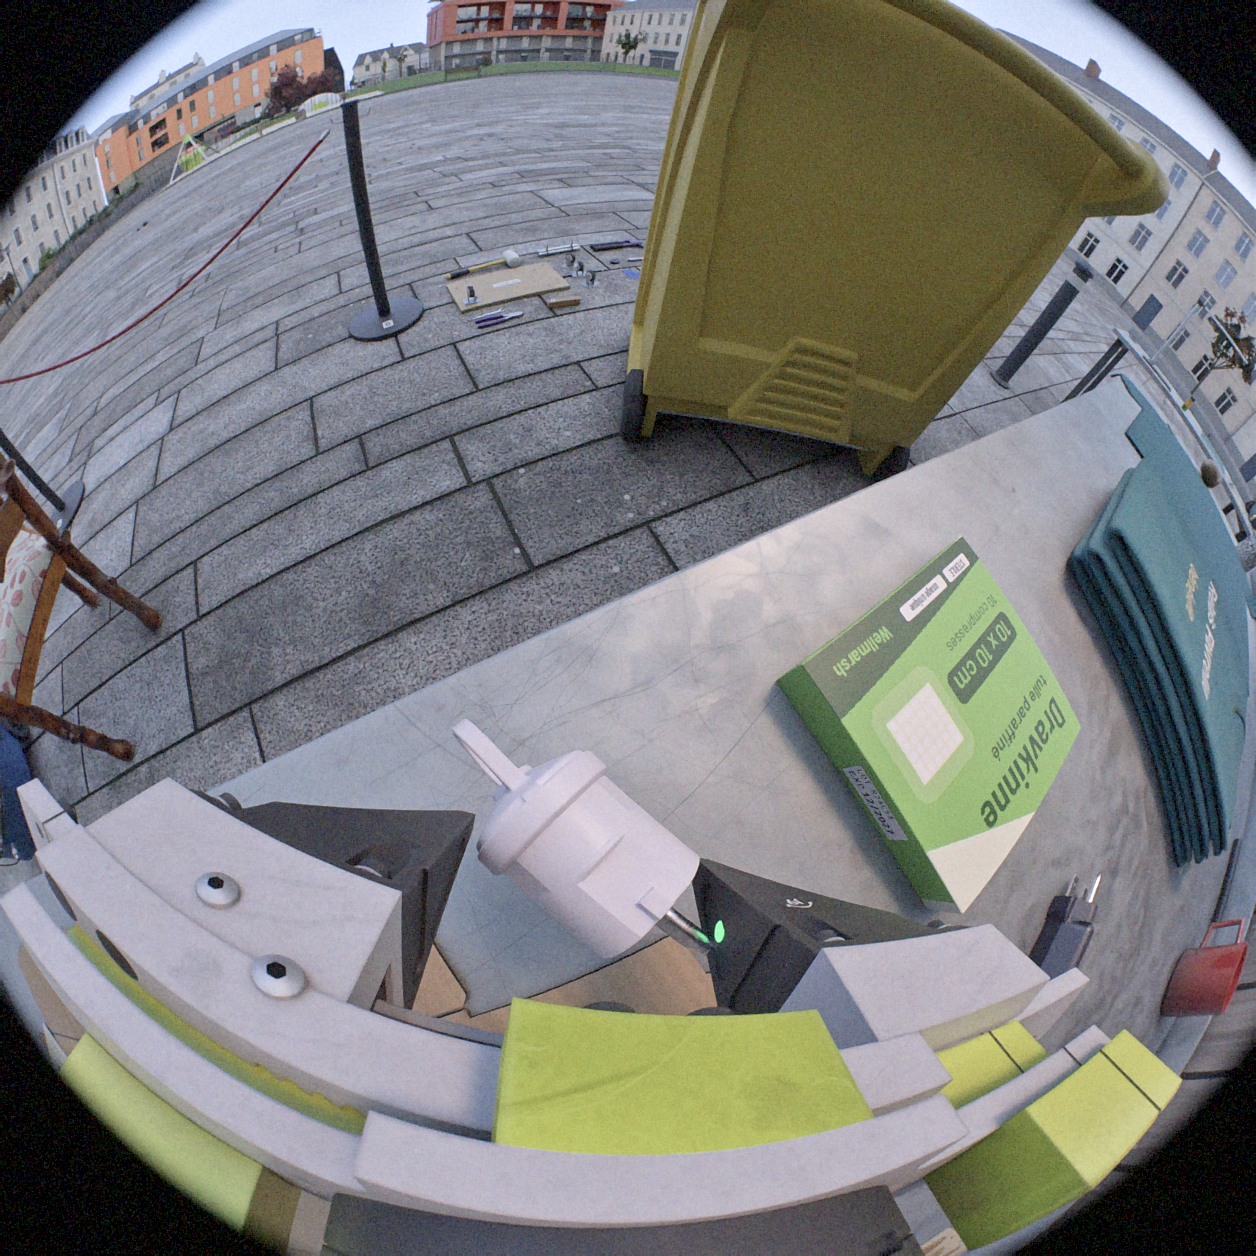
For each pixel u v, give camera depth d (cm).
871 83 33.3
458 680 17.4
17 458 47.1
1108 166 23.8
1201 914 14.5
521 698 17.6
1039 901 16.1
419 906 6.0
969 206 49.9
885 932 6.4
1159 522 24.9
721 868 10.7
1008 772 16.4
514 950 13.6
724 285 78.4
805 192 56.9
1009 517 27.0
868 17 20.5
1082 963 14.1
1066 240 45.6
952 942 5.5
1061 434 35.6
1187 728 17.6
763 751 18.1
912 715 16.9
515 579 104.5
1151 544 21.7
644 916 8.6
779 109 42.3
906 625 18.6
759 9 22.1
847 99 37.6
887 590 22.3
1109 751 20.5
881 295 74.8
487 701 17.3
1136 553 19.9
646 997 13.2
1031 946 14.9
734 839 16.5
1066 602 24.9
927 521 24.9
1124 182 22.7
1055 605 24.5
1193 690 16.7
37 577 37.1
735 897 8.6
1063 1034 11.7
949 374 88.2
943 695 17.5
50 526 38.9
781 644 20.1
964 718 17.2
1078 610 24.9
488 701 17.3
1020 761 16.7
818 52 30.1
